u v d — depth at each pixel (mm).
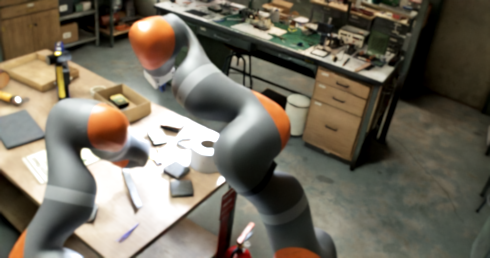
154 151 1851
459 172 3517
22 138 1736
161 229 1438
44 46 4067
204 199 1641
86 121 989
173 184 1640
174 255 2051
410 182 3285
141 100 2130
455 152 3830
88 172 1001
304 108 3529
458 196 3189
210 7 3836
